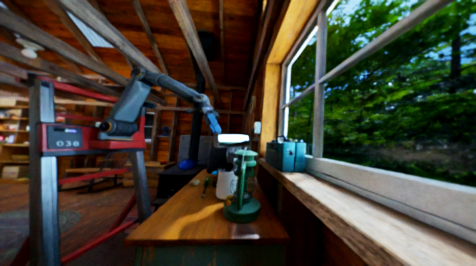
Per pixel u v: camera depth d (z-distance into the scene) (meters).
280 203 0.421
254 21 1.880
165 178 1.476
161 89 2.760
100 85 1.926
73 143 0.593
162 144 2.803
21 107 2.246
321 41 0.480
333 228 0.201
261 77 1.310
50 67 1.407
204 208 0.448
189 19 0.780
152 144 2.645
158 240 0.303
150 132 4.617
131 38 2.160
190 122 2.882
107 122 0.645
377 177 0.247
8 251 0.907
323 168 0.396
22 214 1.319
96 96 0.771
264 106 0.872
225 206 0.412
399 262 0.122
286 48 0.743
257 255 0.335
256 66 1.114
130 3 1.804
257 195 0.578
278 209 0.434
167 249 0.319
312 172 0.446
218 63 2.511
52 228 0.497
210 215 0.409
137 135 0.891
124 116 0.698
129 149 0.819
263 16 1.251
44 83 0.583
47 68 1.386
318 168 0.420
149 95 2.161
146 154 2.763
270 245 0.339
